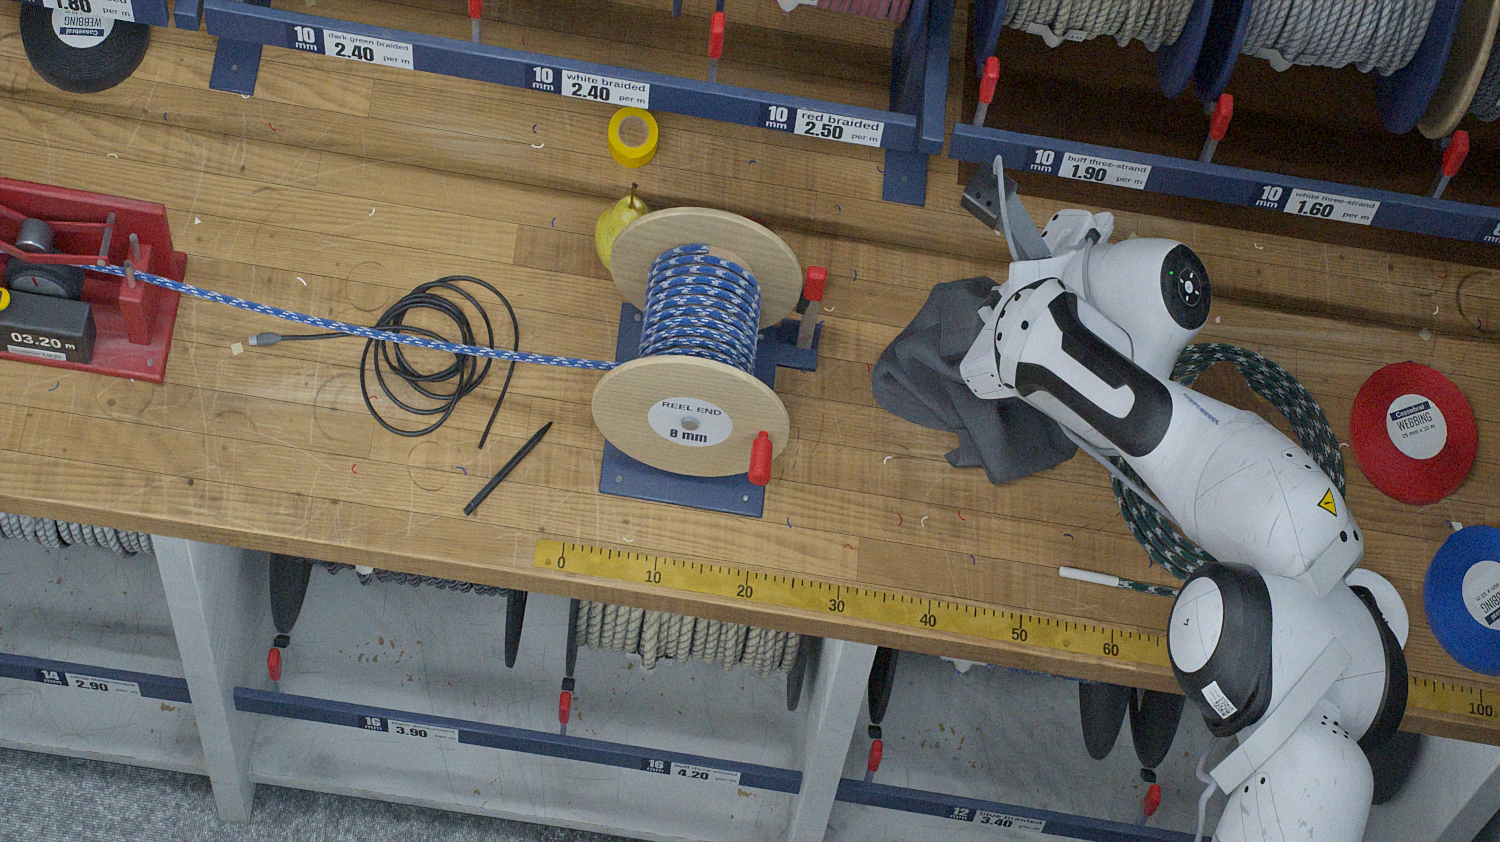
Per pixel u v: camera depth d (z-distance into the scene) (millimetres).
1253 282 2850
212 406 2666
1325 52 2550
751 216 2749
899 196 2845
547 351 2730
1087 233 2464
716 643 3109
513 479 2665
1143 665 2649
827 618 2636
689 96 2548
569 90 2562
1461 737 2686
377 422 2676
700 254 2580
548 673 3458
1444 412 2778
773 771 3191
